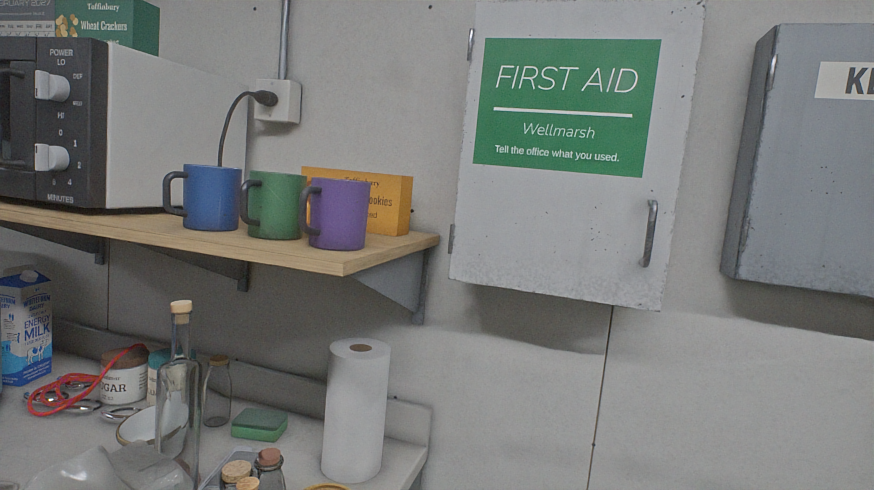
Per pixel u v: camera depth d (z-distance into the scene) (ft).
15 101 2.480
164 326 3.916
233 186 2.376
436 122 3.109
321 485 2.682
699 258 2.717
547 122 2.444
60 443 2.896
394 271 2.695
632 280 2.386
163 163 2.780
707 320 2.730
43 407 3.269
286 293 3.548
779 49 2.254
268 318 3.612
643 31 2.284
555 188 2.460
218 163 2.872
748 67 2.575
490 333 3.114
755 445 2.708
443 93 3.081
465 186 2.598
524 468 3.119
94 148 2.389
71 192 2.415
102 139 2.422
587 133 2.392
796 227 2.290
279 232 2.257
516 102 2.482
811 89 2.230
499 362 3.112
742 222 2.397
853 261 2.235
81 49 2.322
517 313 3.052
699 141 2.671
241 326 3.690
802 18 2.488
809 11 2.476
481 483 3.214
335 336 3.454
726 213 2.660
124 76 2.489
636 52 2.298
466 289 3.139
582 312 2.934
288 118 3.252
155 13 3.105
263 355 3.652
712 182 2.668
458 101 3.056
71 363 3.964
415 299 3.111
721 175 2.652
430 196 3.161
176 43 3.661
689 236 2.723
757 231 2.339
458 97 3.054
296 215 2.304
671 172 2.296
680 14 2.233
